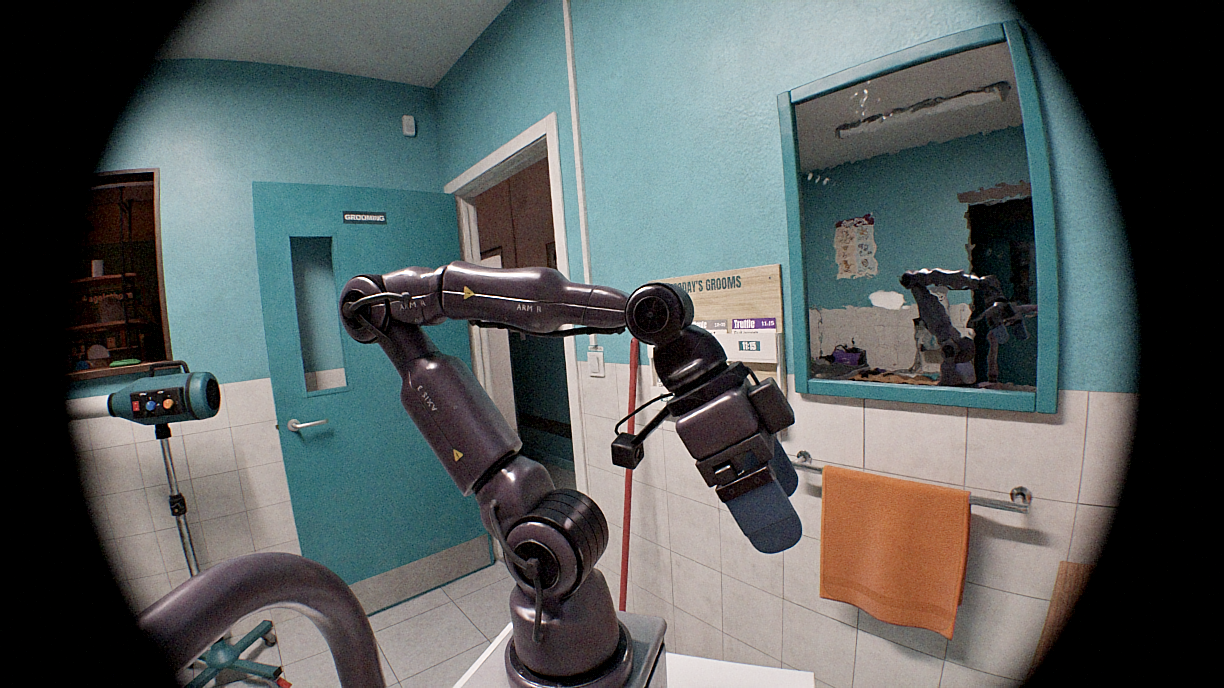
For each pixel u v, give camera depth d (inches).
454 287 16.78
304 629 79.45
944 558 31.62
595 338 64.41
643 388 58.64
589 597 17.17
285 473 82.77
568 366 69.81
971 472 32.15
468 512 97.75
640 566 63.28
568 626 15.72
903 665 36.83
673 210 51.52
